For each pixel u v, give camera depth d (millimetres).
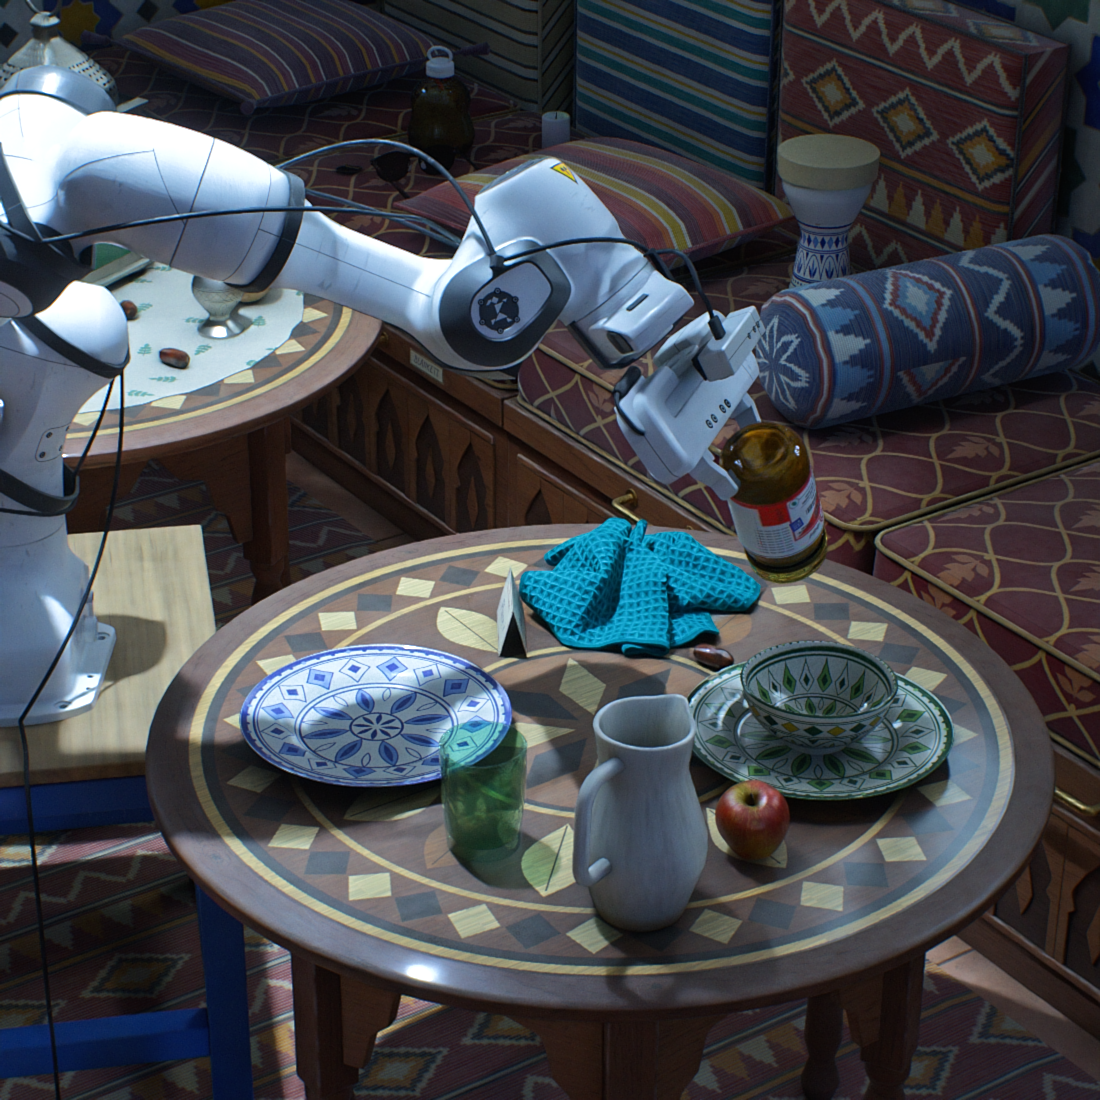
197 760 2329
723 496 2241
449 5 4435
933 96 3497
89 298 2495
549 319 2194
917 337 3137
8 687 2550
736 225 3596
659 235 3516
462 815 2255
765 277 3617
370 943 2096
